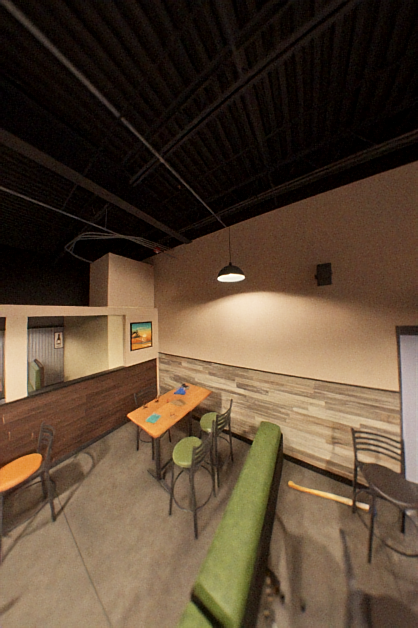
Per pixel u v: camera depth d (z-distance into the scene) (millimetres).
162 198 2807
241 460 2312
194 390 2710
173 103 1470
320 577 1156
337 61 1189
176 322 3707
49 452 1580
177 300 3704
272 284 2490
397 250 1690
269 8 946
